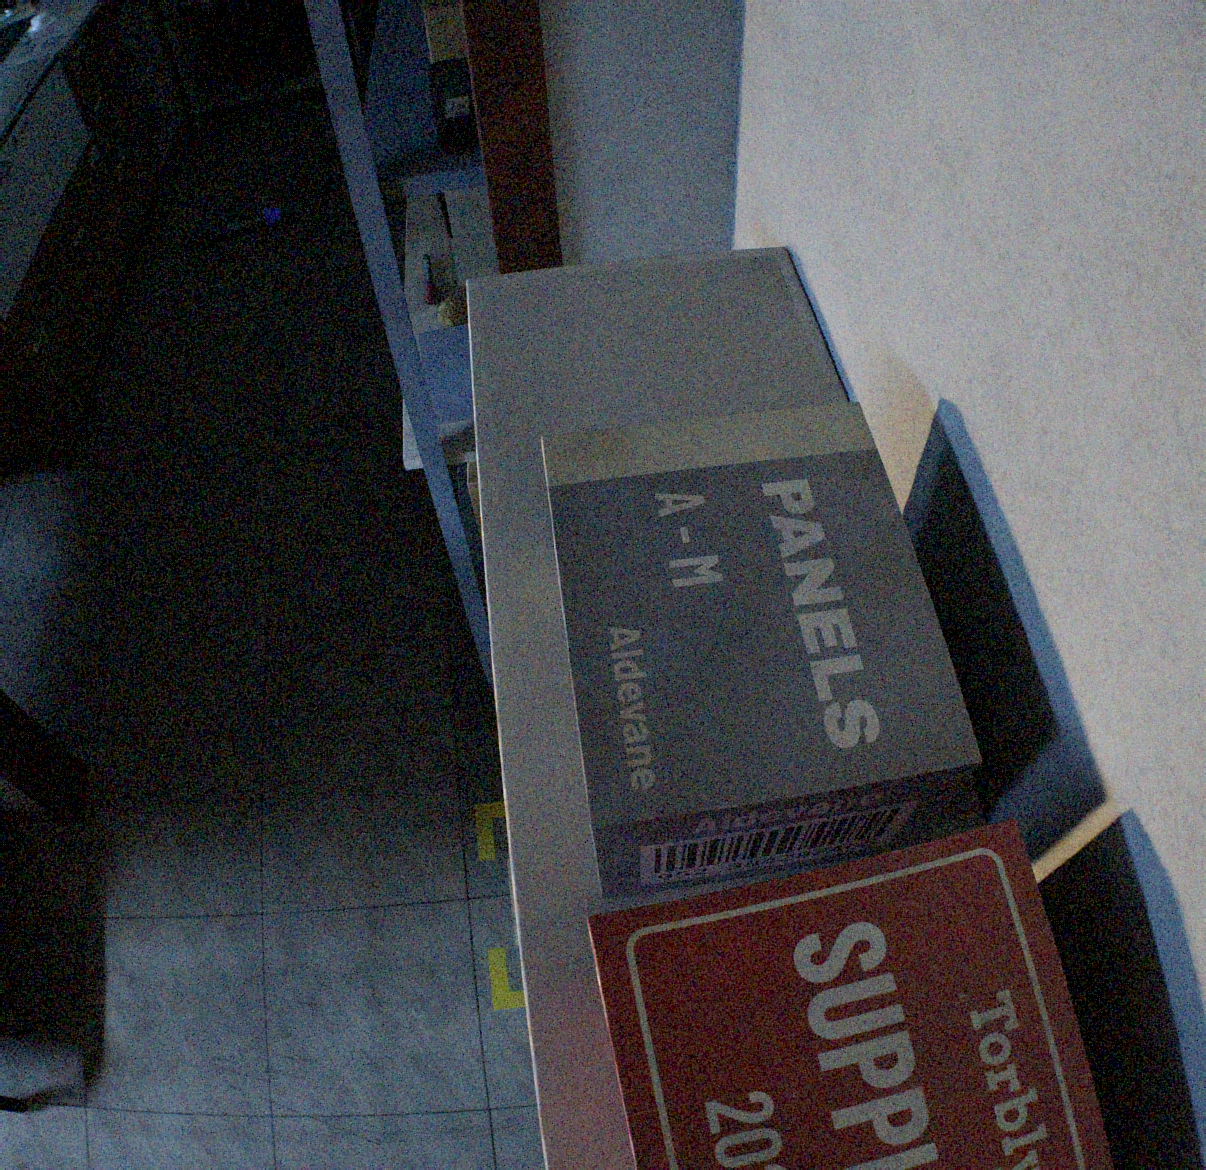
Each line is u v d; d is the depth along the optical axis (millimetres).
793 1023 320
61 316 2533
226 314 3020
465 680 2257
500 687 567
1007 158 376
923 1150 289
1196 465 285
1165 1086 310
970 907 338
